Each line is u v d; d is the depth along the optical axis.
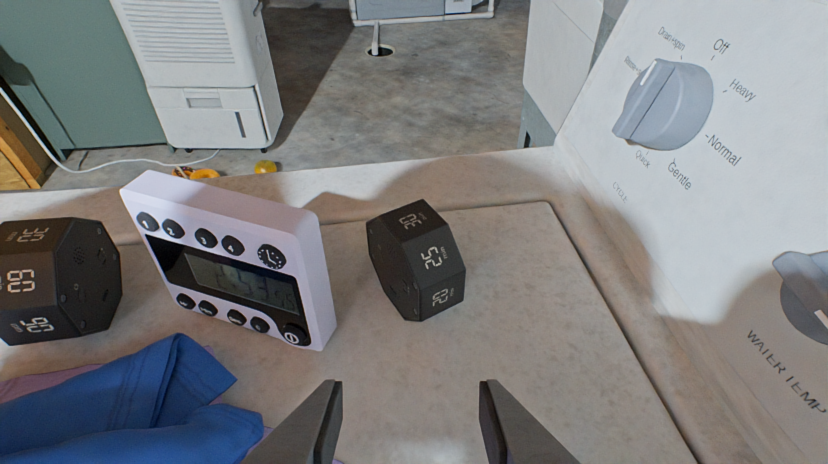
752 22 0.287
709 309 0.287
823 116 0.247
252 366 0.297
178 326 0.319
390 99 2.447
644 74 0.324
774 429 0.252
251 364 0.298
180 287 0.307
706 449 0.264
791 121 0.259
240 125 1.956
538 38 1.206
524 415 0.125
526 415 0.125
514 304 0.330
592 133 0.404
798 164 0.253
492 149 2.128
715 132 0.297
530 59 1.276
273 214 0.250
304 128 2.252
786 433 0.246
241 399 0.282
